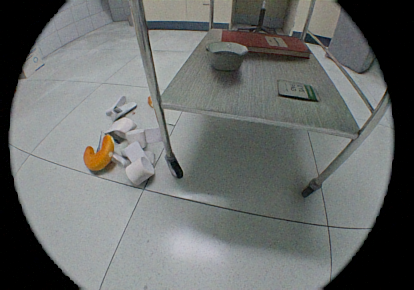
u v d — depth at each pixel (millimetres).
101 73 1134
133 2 225
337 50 1241
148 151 611
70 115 820
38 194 521
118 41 1637
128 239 446
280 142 690
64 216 478
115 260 407
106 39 1720
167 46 1468
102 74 1122
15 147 670
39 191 529
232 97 388
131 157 600
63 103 897
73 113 831
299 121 332
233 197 533
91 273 378
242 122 774
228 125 760
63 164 613
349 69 1235
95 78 1086
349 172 584
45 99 938
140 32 259
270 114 346
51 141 696
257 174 589
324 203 510
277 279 377
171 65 1188
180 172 532
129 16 1995
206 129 743
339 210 489
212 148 669
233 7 1667
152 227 471
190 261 412
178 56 1302
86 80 1073
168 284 375
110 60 1290
